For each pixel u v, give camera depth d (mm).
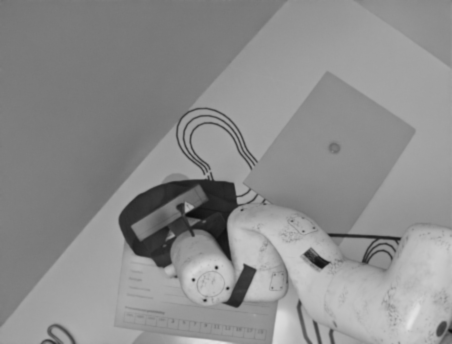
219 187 1127
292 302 1057
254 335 1031
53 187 889
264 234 648
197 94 1164
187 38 939
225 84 1188
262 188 1110
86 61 725
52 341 1062
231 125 1162
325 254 617
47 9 584
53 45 639
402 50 1178
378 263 1062
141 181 1146
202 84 1149
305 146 1125
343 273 572
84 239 1123
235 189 1124
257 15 1141
